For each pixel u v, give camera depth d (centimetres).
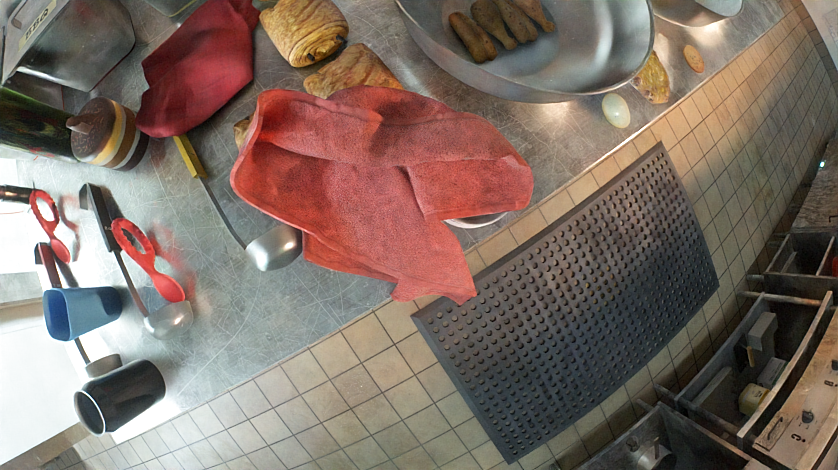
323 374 120.5
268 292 33.3
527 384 119.0
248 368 32.9
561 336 120.9
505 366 120.1
